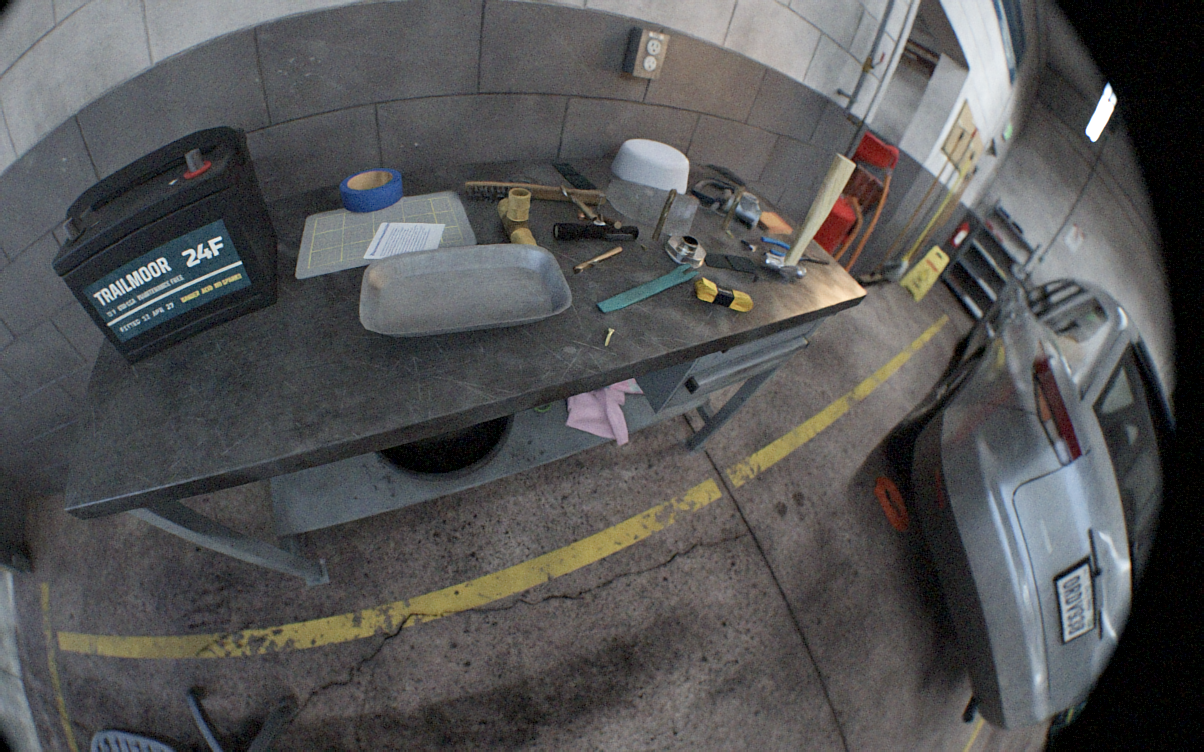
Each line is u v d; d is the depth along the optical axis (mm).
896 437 1305
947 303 2943
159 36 228
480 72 567
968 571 576
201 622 748
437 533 1091
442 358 402
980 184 1978
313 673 764
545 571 1061
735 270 580
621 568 1085
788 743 688
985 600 470
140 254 256
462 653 886
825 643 912
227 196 285
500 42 525
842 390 1670
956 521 674
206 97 371
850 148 1022
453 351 409
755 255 629
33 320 368
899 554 1116
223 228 307
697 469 1319
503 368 403
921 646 820
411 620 922
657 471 1300
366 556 1013
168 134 374
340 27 398
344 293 444
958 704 533
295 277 453
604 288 501
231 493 1032
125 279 259
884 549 1135
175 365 346
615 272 525
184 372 343
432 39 481
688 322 483
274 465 316
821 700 773
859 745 605
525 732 758
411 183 627
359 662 818
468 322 417
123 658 535
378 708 744
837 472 1362
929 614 910
